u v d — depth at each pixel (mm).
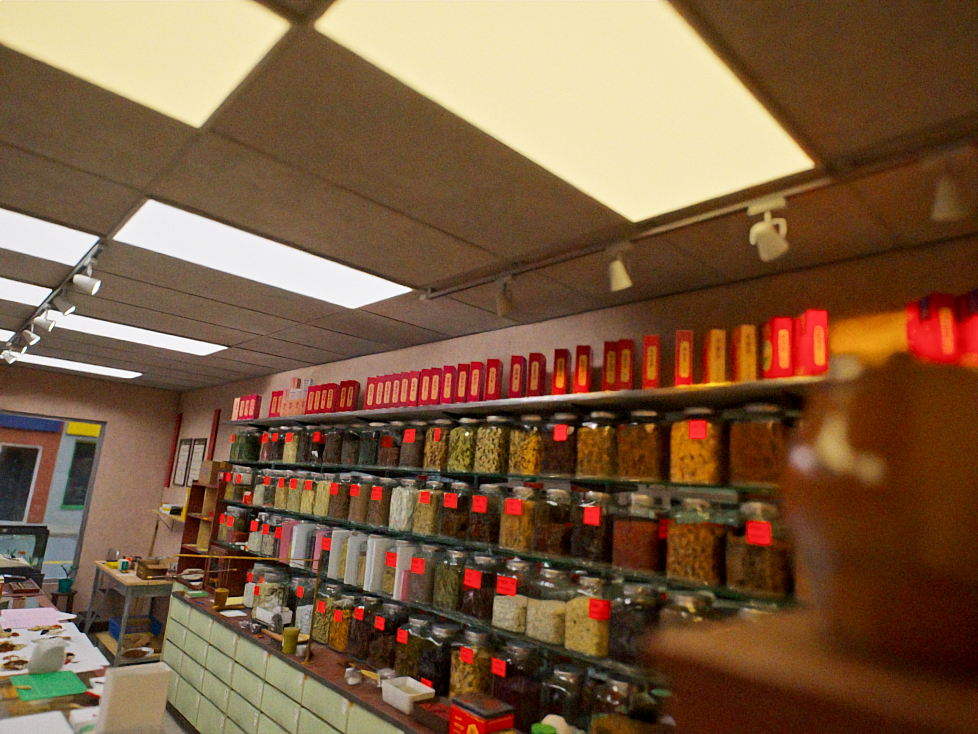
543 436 2920
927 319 1766
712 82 1364
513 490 2955
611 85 1401
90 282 2750
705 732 528
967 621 511
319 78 1477
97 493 7212
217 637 4396
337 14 1254
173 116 1661
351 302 3281
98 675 2892
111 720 2148
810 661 529
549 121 1555
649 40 1256
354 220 2268
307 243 2529
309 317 3704
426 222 2235
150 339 4689
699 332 2652
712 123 1510
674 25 1211
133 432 7527
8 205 2387
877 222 1957
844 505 560
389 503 3712
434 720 2684
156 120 1714
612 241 2180
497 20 1235
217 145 1820
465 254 2510
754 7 1166
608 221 2110
